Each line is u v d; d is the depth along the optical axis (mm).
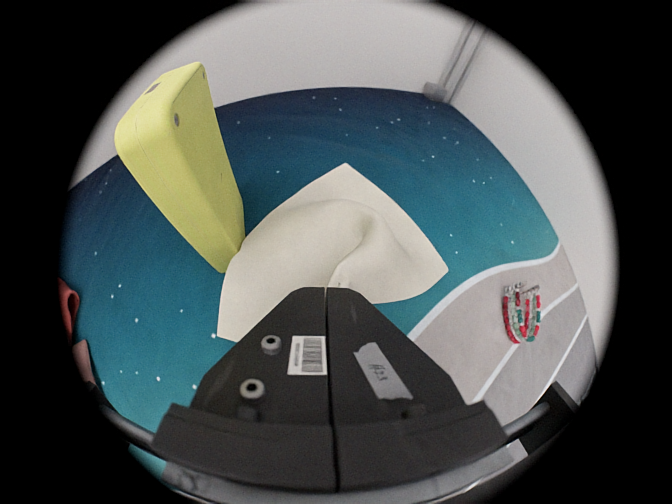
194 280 148
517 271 203
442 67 289
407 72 297
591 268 196
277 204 184
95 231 140
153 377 111
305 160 209
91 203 150
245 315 131
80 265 121
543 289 203
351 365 55
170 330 129
